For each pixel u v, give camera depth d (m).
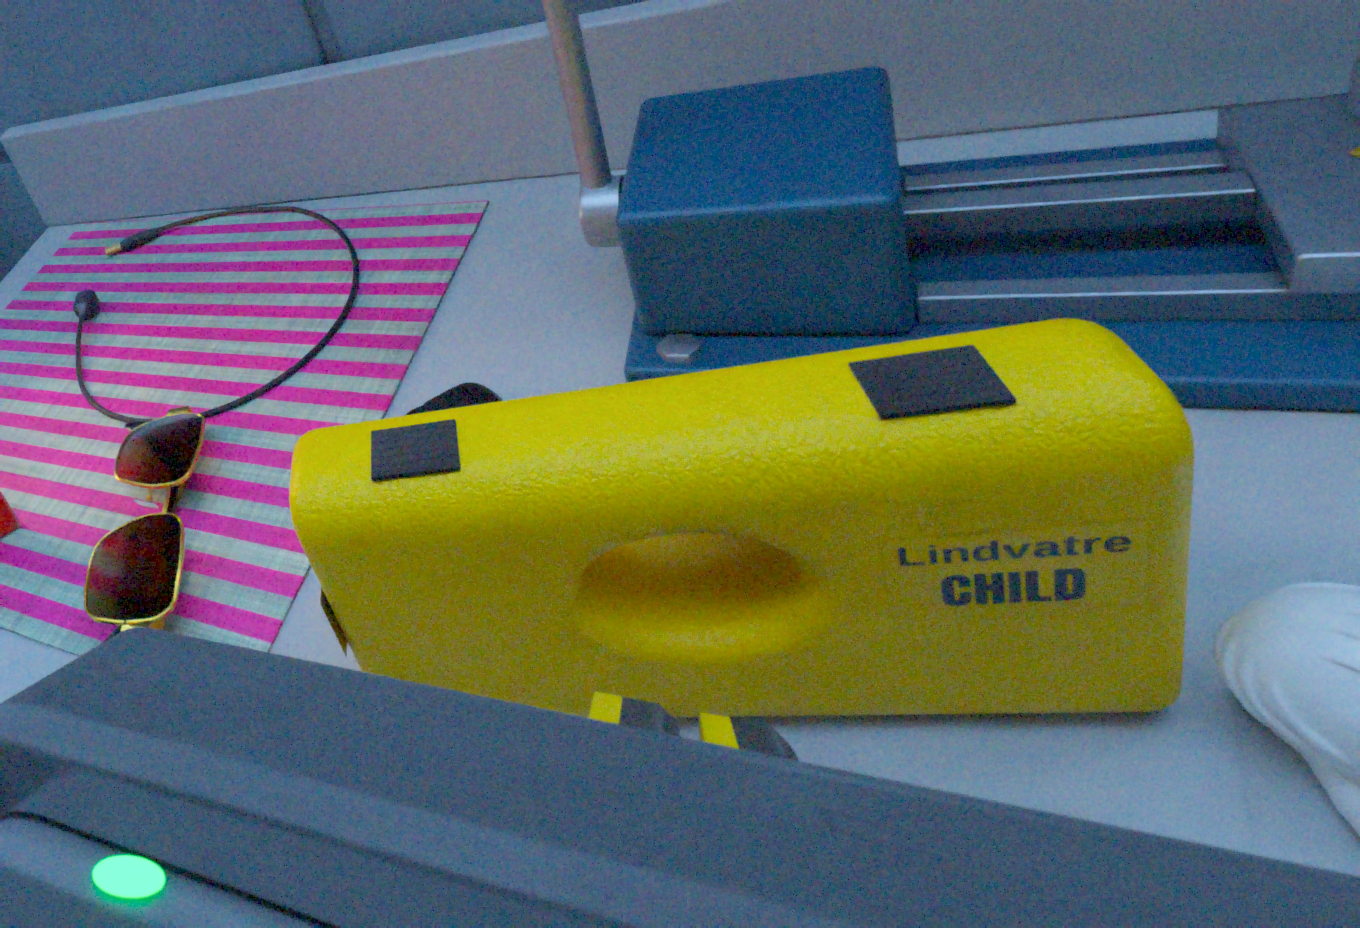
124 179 0.736
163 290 0.642
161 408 0.537
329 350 0.515
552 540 0.265
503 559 0.273
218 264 0.639
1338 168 0.307
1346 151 0.311
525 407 0.281
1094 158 0.386
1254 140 0.329
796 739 0.279
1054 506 0.219
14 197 0.852
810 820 0.059
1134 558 0.221
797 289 0.366
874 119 0.368
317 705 0.075
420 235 0.565
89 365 0.606
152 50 0.680
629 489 0.252
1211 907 0.050
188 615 0.410
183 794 0.065
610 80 0.510
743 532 0.246
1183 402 0.305
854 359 0.247
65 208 0.790
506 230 0.536
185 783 0.065
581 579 0.278
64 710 0.073
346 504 0.286
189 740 0.068
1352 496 0.269
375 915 0.053
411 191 0.613
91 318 0.654
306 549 0.295
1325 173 0.308
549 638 0.285
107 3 0.676
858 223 0.342
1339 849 0.217
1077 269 0.349
